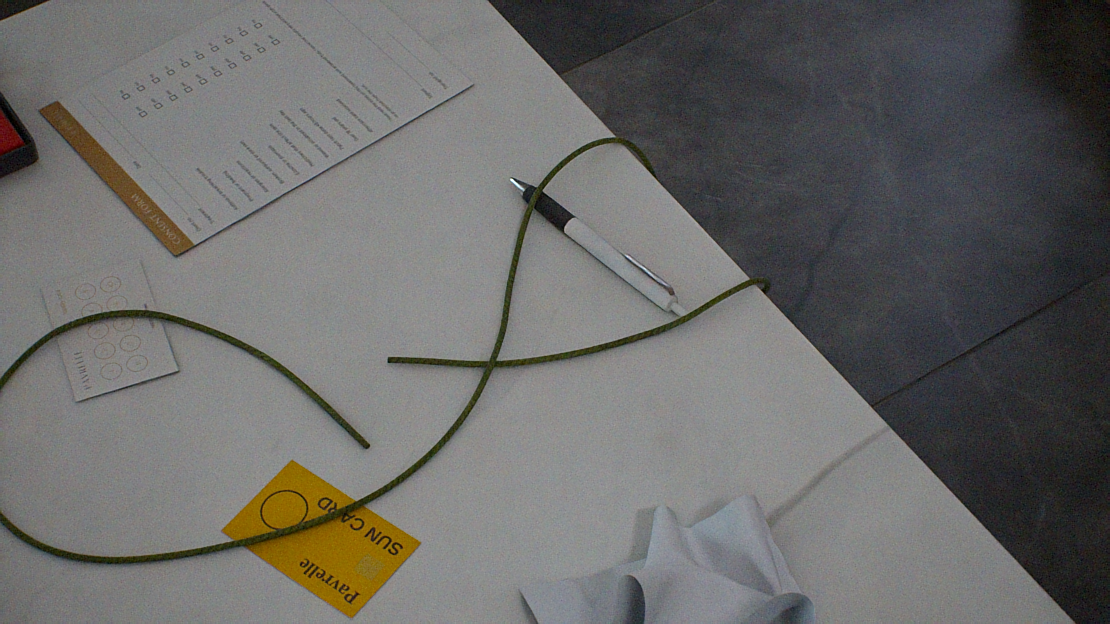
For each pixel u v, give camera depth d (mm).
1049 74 2516
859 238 2356
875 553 1036
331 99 1237
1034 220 2369
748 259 2339
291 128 1223
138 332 1128
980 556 1034
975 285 2311
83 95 1242
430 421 1090
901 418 2198
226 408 1097
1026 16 2580
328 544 1043
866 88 2505
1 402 1102
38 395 1105
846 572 1029
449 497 1060
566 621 1006
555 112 1230
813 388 1100
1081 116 2471
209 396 1102
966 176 2413
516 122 1226
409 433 1086
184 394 1104
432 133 1221
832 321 2281
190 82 1248
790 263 2334
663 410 1093
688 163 2432
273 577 1032
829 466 1069
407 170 1203
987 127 2462
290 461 1075
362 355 1118
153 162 1207
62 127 1226
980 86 2505
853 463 1070
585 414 1092
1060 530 2108
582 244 1158
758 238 2358
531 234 1171
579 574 1030
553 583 1021
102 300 1142
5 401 1102
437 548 1041
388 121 1225
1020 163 2425
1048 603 1016
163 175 1200
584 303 1139
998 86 2504
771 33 2567
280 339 1126
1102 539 2100
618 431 1084
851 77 2517
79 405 1100
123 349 1121
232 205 1185
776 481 1063
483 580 1029
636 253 1161
